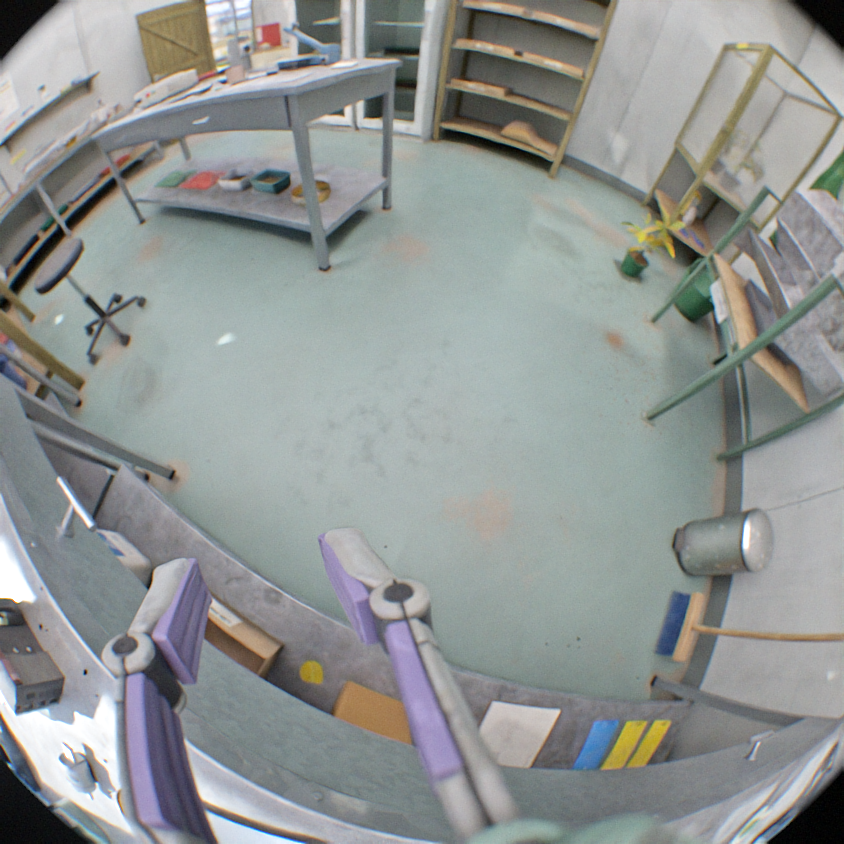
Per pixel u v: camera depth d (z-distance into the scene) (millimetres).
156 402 1065
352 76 729
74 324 1180
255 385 1140
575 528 1031
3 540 95
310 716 200
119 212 1667
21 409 277
